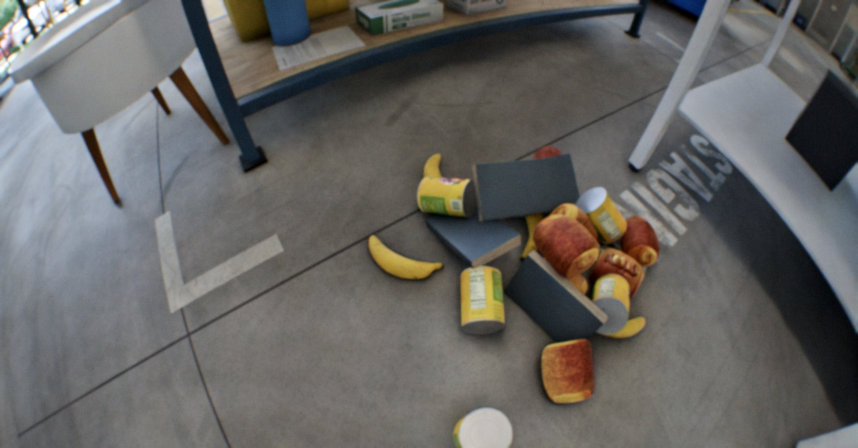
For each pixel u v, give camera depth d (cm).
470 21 97.2
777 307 64.9
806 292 67.0
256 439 50.0
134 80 53.3
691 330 62.9
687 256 73.7
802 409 48.0
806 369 53.9
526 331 63.6
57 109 44.9
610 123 100.6
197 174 83.7
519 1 112.0
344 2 99.4
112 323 58.3
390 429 53.1
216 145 90.2
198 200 78.7
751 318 63.7
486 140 92.3
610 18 159.3
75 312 58.0
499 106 101.4
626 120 102.4
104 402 47.9
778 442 45.0
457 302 66.7
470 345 62.0
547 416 54.6
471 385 57.8
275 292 66.2
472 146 90.7
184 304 63.0
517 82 109.9
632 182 86.5
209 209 77.1
